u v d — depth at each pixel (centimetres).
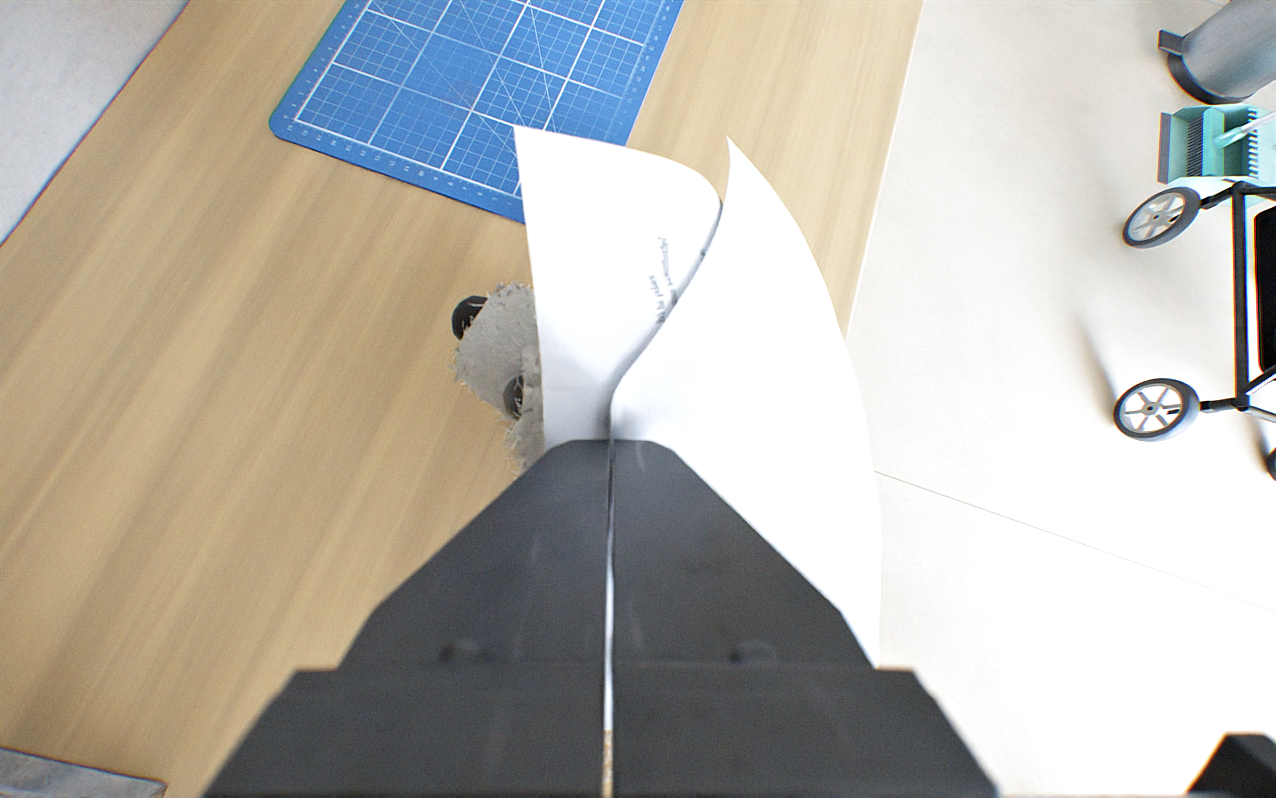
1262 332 91.5
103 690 21.9
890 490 100.8
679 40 33.5
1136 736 93.0
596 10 33.3
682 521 8.7
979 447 104.6
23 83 25.4
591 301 12.0
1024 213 120.4
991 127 126.1
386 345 26.8
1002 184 122.0
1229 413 111.4
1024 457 104.9
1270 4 116.1
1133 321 115.3
